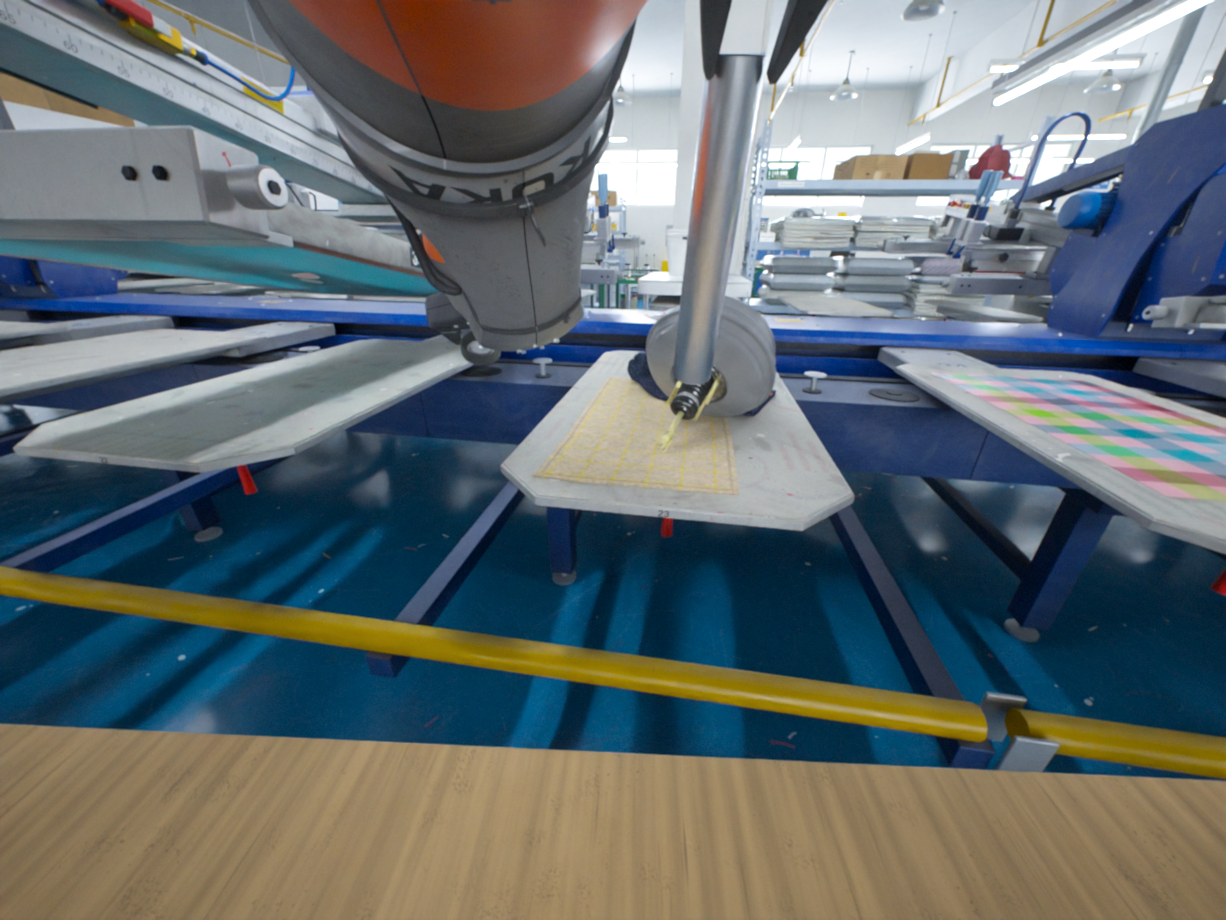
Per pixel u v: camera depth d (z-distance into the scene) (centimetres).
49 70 54.3
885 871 26.4
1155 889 25.9
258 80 755.5
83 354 116.4
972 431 114.5
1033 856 27.2
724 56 28.7
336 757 31.8
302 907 24.6
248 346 148.8
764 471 60.3
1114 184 160.5
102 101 61.6
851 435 119.8
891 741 114.4
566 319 34.0
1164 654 140.7
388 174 19.8
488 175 18.6
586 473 58.6
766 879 26.0
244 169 37.6
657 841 27.6
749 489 55.7
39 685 125.3
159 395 86.3
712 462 62.2
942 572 175.4
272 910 24.5
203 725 115.6
